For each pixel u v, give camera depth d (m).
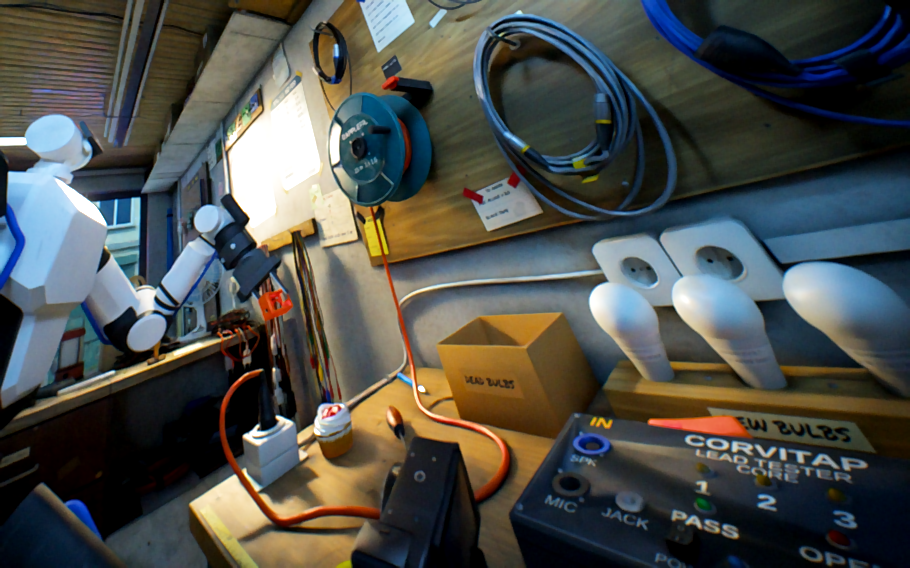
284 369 1.150
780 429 0.299
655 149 0.464
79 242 0.470
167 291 0.762
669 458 0.257
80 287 0.495
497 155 0.645
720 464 0.239
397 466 0.302
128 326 0.687
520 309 0.601
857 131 0.338
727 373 0.364
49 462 0.900
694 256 0.408
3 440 0.878
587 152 0.489
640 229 0.481
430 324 0.749
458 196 0.704
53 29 1.446
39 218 0.404
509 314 0.616
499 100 0.651
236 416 1.455
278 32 1.434
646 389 0.379
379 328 0.872
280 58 1.485
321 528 0.378
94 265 0.542
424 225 0.767
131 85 1.702
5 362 0.360
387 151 0.707
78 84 1.810
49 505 0.196
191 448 1.268
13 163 2.403
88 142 0.624
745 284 0.374
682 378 0.379
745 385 0.338
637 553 0.199
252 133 1.672
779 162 0.377
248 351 1.275
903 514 0.176
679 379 0.378
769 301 0.384
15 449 0.881
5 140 2.081
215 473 1.065
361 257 0.951
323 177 1.139
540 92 0.592
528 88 0.609
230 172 1.876
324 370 1.040
